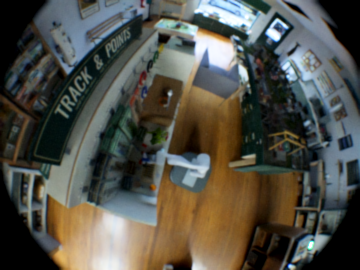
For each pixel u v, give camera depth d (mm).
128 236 1145
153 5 3286
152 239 1205
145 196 935
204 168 757
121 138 586
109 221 1171
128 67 552
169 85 1179
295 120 1537
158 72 1184
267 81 1696
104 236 1040
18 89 464
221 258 1185
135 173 1039
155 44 814
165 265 1012
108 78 475
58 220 858
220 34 3825
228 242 1338
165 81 1189
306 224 1185
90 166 418
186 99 2177
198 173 1121
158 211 1403
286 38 3055
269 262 701
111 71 493
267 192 1817
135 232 1199
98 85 451
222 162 1872
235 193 1710
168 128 1279
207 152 1883
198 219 1453
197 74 1702
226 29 3506
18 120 535
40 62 679
